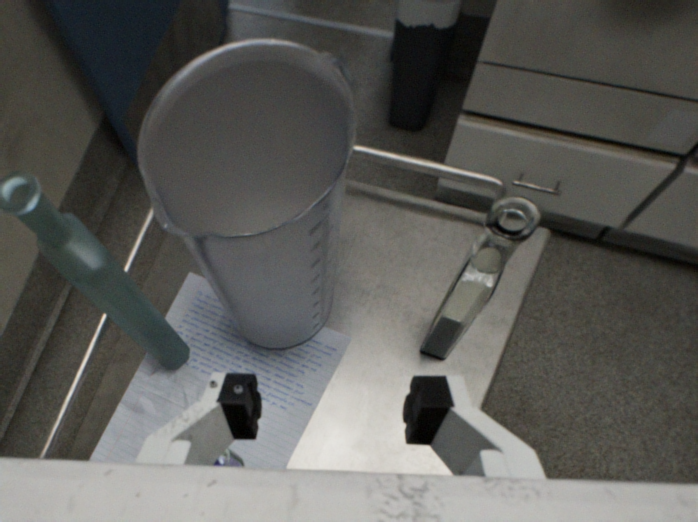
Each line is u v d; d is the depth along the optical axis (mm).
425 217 351
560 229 1188
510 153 977
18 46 996
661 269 1139
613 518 54
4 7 940
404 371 338
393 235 354
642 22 696
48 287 1332
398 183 1278
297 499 59
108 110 1144
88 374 1350
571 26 735
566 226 1175
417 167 314
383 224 356
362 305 350
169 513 59
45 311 1356
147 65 1186
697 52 705
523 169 1002
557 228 1189
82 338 1369
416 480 61
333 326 351
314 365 349
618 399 1115
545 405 1139
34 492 63
